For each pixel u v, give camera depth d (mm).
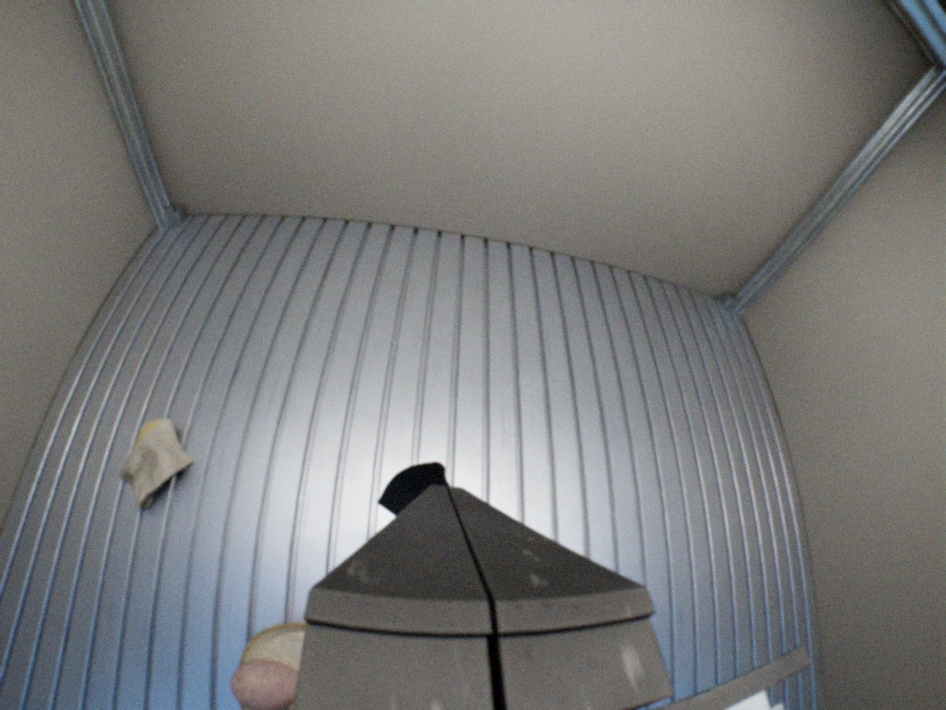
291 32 357
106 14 233
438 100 490
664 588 451
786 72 351
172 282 529
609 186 622
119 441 373
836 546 463
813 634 425
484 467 513
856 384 491
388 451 482
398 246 682
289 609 354
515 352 626
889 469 391
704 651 400
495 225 717
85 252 395
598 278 763
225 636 301
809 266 619
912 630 264
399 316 613
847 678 330
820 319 593
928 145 293
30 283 289
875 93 317
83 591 254
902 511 347
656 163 566
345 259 638
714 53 364
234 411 453
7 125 188
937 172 289
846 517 460
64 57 223
